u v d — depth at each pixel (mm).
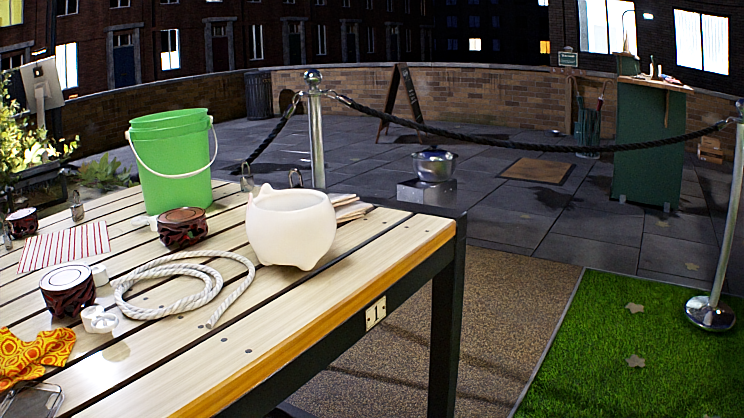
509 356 1685
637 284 2102
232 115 8647
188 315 575
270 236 648
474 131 6301
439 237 819
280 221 644
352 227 852
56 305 535
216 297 621
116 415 388
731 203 1533
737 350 1442
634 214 3047
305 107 8581
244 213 949
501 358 1678
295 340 536
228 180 1206
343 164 4689
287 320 564
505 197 3508
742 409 1143
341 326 618
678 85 2619
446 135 1779
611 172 4161
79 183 1676
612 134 5799
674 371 1441
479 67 6606
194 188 945
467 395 1499
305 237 652
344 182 4050
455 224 870
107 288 644
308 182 4099
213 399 440
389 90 5383
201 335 532
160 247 792
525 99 6368
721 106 4684
